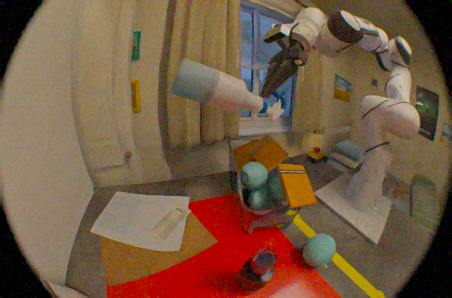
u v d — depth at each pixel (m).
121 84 0.478
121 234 0.260
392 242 0.131
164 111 0.778
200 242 0.288
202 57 0.667
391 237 0.149
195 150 0.921
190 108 0.722
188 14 0.517
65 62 0.192
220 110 0.807
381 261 0.107
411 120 0.133
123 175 0.612
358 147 1.267
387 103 0.218
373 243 0.173
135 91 0.661
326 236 0.208
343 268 0.161
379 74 1.010
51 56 0.117
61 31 0.111
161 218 0.345
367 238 0.200
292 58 0.267
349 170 1.224
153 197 0.426
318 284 0.149
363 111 0.323
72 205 0.229
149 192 0.452
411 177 0.642
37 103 0.111
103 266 0.157
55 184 0.176
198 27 0.578
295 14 0.808
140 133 0.763
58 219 0.146
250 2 0.708
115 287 0.121
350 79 1.415
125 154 0.559
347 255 0.190
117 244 0.228
